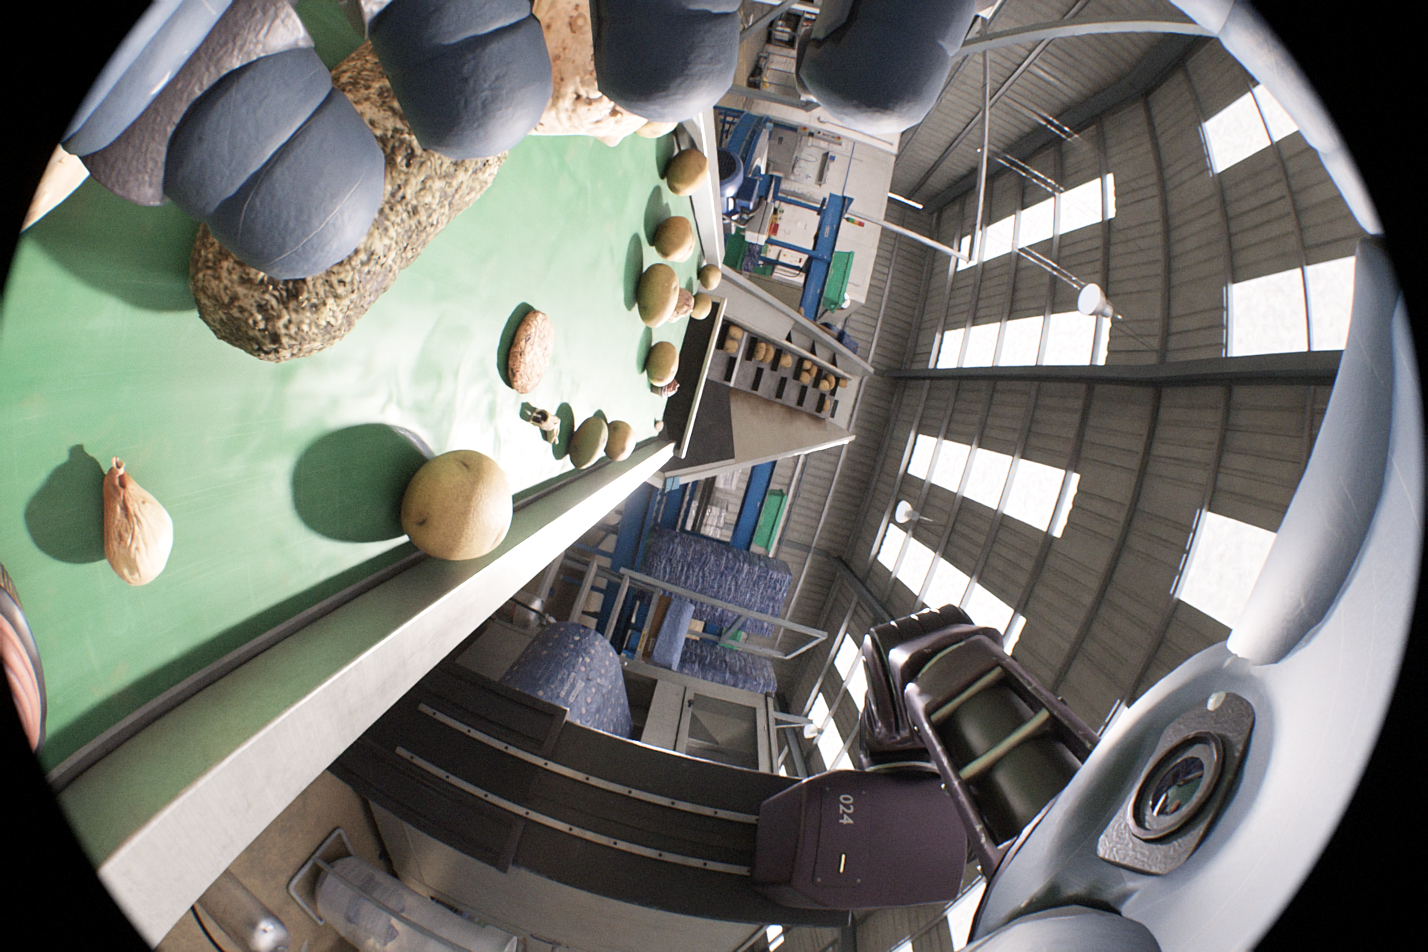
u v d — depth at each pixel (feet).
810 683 41.519
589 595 16.612
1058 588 16.607
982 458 25.489
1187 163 7.764
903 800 1.249
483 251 0.910
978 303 28.195
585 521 2.045
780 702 44.434
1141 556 11.962
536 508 1.655
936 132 24.417
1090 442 16.411
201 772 0.206
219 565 0.386
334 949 2.034
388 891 2.689
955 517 26.832
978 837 0.302
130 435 0.201
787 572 12.014
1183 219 9.250
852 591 39.120
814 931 21.837
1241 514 6.776
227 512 0.399
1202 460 9.171
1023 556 19.764
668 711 6.331
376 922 2.178
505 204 0.912
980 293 28.015
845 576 37.835
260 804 0.297
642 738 5.583
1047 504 18.879
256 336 0.279
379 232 0.344
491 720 1.725
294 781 0.390
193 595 0.328
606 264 1.745
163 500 0.271
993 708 0.489
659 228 2.244
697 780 1.736
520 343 1.200
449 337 0.907
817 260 12.728
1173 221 10.018
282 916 1.473
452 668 1.852
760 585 11.887
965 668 0.586
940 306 34.022
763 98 5.409
